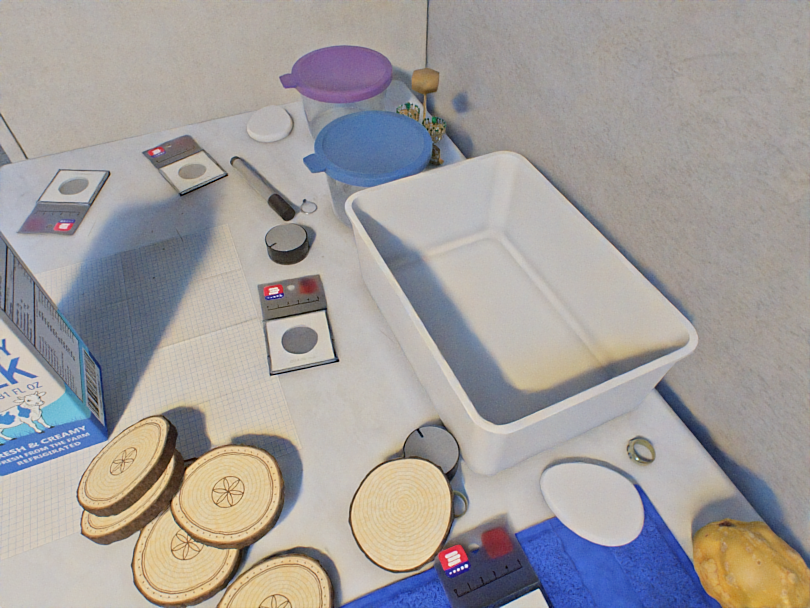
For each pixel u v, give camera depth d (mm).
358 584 397
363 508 414
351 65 701
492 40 730
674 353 401
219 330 541
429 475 417
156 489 401
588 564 402
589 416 431
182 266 595
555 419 397
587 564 402
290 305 557
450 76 872
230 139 743
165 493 398
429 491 412
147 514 391
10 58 700
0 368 368
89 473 431
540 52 645
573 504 419
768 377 483
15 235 627
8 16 669
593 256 490
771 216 435
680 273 543
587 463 440
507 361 515
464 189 565
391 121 622
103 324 546
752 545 352
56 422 426
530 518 426
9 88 723
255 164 708
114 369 513
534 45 651
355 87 668
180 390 498
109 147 732
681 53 468
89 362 483
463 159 716
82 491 419
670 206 530
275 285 573
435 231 588
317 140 596
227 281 581
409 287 573
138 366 515
